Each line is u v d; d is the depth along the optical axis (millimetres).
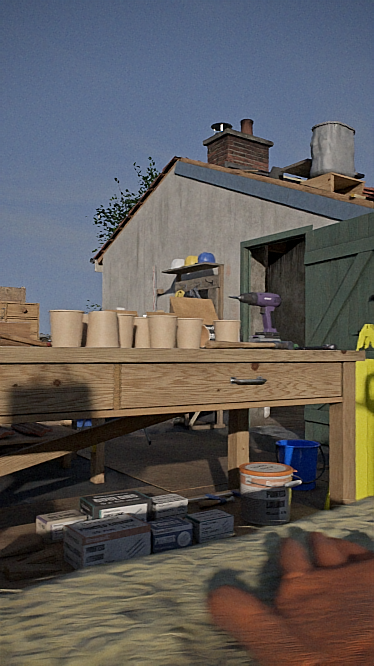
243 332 6157
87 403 1479
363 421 2390
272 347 1968
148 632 234
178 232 7300
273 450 4769
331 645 197
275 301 2413
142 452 4567
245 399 1784
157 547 1719
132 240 8342
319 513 403
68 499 3111
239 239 6255
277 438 5434
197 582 287
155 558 317
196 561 310
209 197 6749
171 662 213
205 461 4220
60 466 4015
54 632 242
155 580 288
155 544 1716
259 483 2004
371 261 4555
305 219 5425
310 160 5753
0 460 2014
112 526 1654
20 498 3160
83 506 1941
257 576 304
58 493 3276
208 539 1824
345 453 2042
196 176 6949
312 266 5230
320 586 240
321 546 288
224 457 4386
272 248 9804
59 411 1435
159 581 288
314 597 231
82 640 234
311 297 5233
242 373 1780
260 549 341
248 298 2339
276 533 368
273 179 5869
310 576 251
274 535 366
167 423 6479
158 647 223
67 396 1448
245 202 6185
